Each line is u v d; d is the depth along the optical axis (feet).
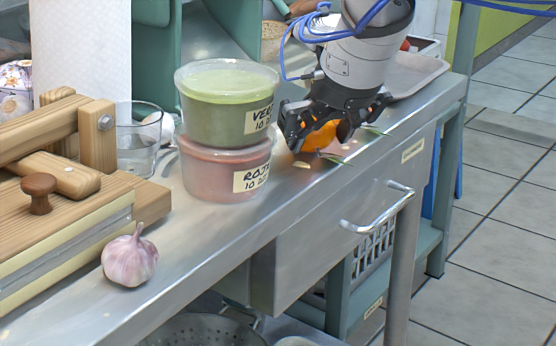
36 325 2.382
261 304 3.244
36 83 3.305
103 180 2.712
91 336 2.334
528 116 10.335
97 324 2.383
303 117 3.200
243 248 2.851
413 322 6.536
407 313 4.799
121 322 2.394
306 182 3.182
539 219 8.011
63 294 2.517
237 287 3.303
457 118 6.498
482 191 8.521
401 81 4.194
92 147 2.857
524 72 11.812
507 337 6.387
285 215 3.042
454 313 6.647
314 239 3.328
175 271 2.625
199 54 3.965
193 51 3.958
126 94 3.348
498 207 8.218
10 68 3.863
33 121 2.743
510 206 8.238
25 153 2.722
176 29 3.529
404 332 4.844
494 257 7.394
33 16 3.213
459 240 7.648
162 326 4.967
